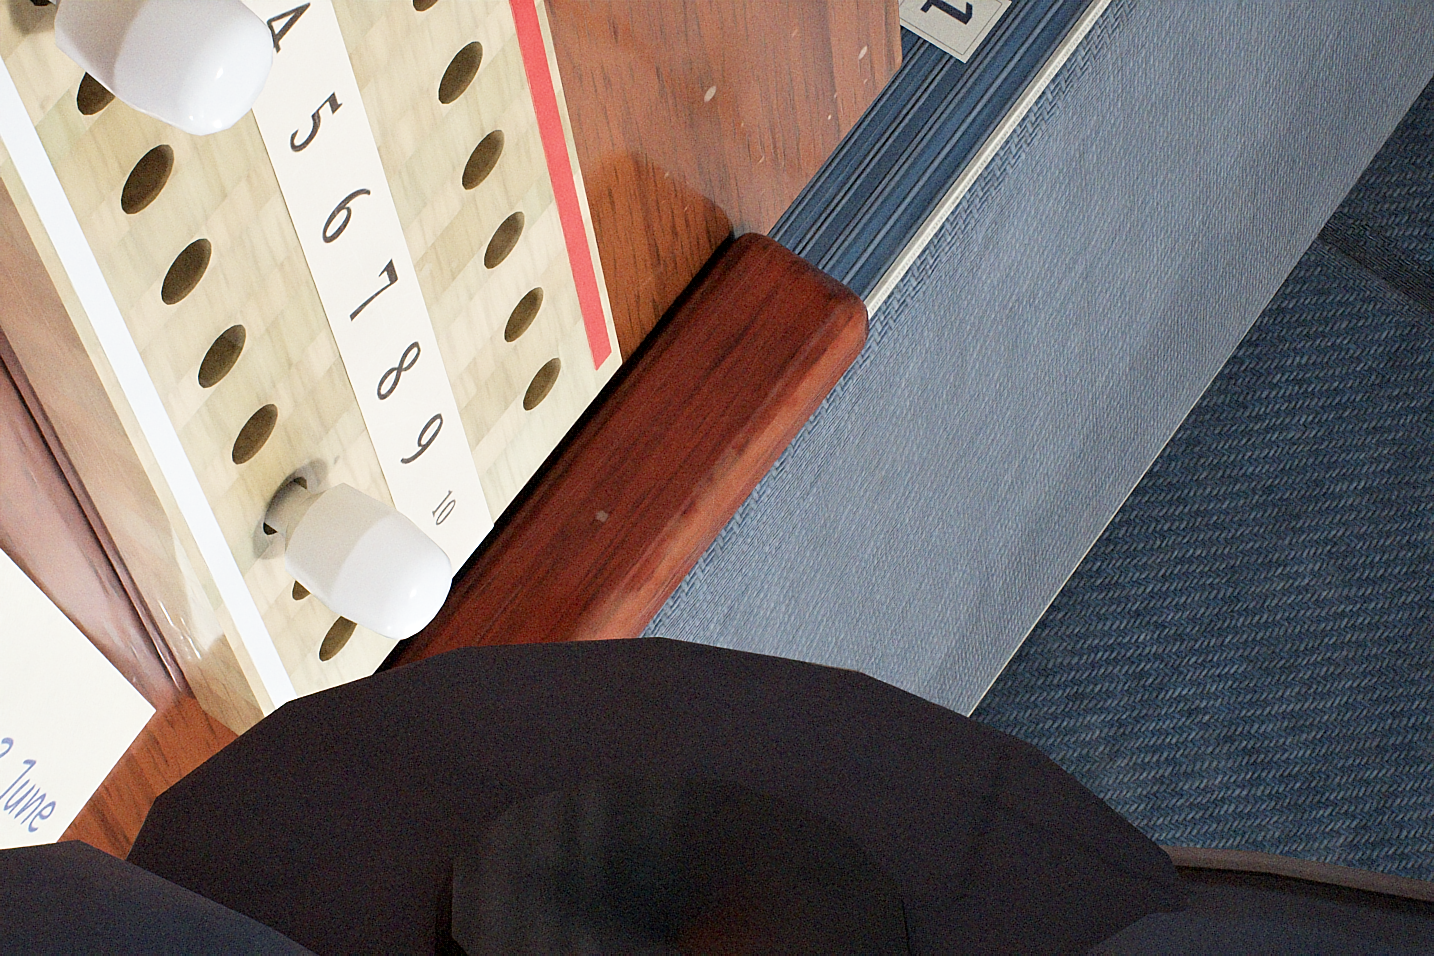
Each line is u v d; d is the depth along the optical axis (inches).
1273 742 77.53
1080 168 62.94
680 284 28.99
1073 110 61.04
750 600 60.71
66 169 18.56
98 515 22.64
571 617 28.09
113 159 18.88
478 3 21.27
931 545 67.45
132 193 19.44
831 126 29.85
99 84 18.60
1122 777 77.23
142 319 20.01
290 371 21.80
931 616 69.95
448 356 23.52
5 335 20.60
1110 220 65.90
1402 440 79.63
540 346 24.64
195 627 23.36
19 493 22.13
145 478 21.10
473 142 22.18
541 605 28.14
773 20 27.72
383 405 23.07
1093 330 68.69
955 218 59.50
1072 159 62.33
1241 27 66.24
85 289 19.31
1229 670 77.98
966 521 68.49
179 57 17.02
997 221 60.84
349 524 22.30
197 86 17.04
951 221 59.45
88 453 21.48
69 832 25.19
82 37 17.20
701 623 59.34
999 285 62.68
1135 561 78.67
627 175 27.02
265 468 22.21
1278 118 71.42
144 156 19.47
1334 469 79.39
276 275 21.01
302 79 20.02
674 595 57.91
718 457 28.50
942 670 72.64
